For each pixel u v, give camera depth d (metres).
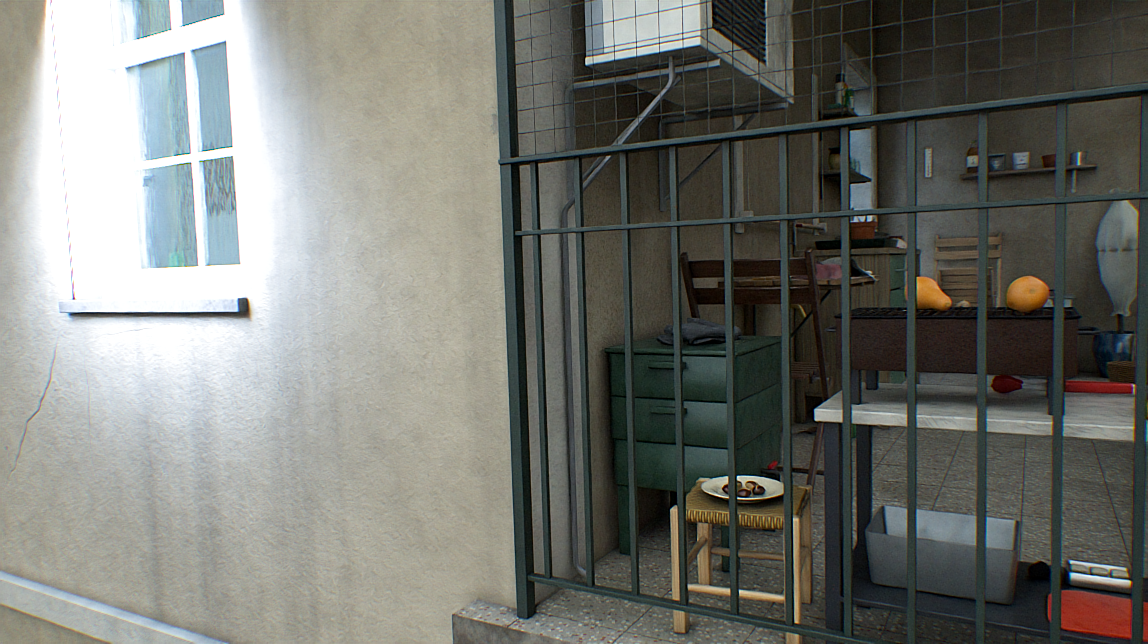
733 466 1.569
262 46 2.183
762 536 2.349
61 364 2.818
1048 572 1.592
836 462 1.530
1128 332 5.224
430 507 2.012
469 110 1.855
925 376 5.461
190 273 2.714
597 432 2.186
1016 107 1.284
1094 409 1.433
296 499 2.260
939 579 1.531
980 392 1.341
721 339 2.199
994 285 5.644
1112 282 5.062
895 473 2.997
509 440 1.873
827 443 1.536
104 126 2.802
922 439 3.550
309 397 2.200
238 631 2.438
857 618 1.789
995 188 5.594
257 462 2.331
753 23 2.083
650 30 1.793
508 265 1.784
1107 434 1.296
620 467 2.205
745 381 2.076
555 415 1.993
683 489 1.629
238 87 2.244
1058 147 1.258
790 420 1.510
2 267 2.968
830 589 1.555
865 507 1.821
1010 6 5.462
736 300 2.592
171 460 2.540
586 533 1.751
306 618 2.278
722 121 3.035
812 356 3.933
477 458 1.925
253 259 2.270
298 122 2.137
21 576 3.081
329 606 2.226
